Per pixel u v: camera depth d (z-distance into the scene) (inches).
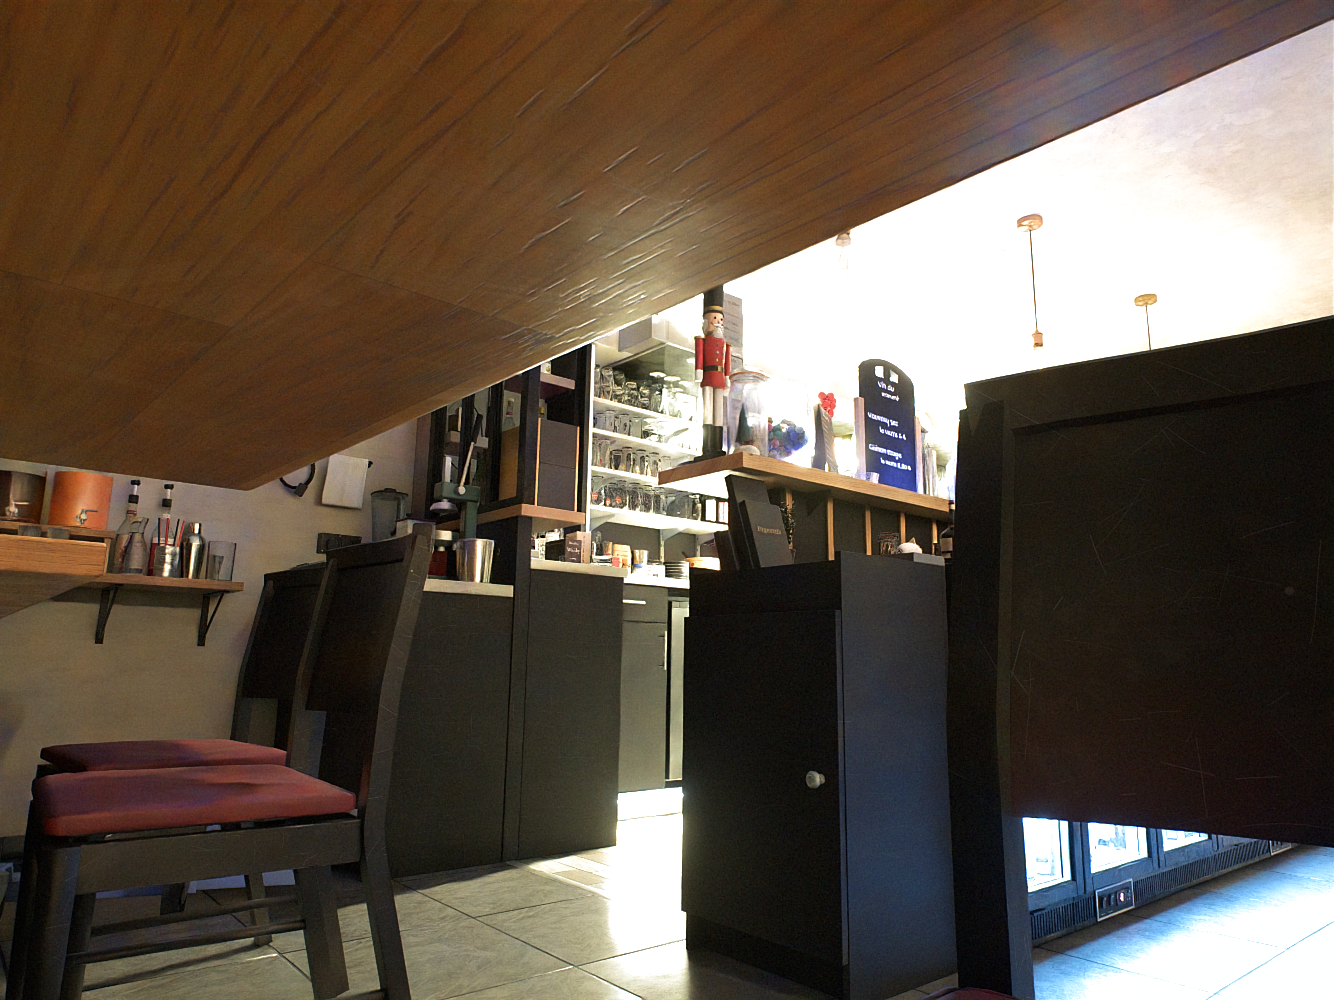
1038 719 21.48
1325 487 19.86
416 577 50.27
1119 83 4.58
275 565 134.26
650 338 161.17
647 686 151.06
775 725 73.04
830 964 68.50
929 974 71.31
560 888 99.29
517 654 117.03
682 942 80.61
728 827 75.61
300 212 6.04
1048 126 4.96
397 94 4.77
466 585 113.54
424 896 94.96
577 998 66.70
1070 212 140.05
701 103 4.80
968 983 20.60
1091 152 123.80
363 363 9.09
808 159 5.32
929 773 74.92
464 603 113.02
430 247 6.52
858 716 69.82
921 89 4.66
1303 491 20.12
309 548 137.89
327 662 61.00
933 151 5.21
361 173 5.55
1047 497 23.10
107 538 114.79
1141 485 22.18
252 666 79.90
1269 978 73.62
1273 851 121.36
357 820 47.12
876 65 4.48
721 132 5.06
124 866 40.59
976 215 141.45
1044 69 4.49
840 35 4.27
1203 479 21.48
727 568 86.57
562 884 101.10
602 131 5.07
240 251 6.64
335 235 6.36
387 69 4.57
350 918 86.43
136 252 6.68
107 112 4.97
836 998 67.71
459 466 137.70
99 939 78.74
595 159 5.35
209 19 4.23
